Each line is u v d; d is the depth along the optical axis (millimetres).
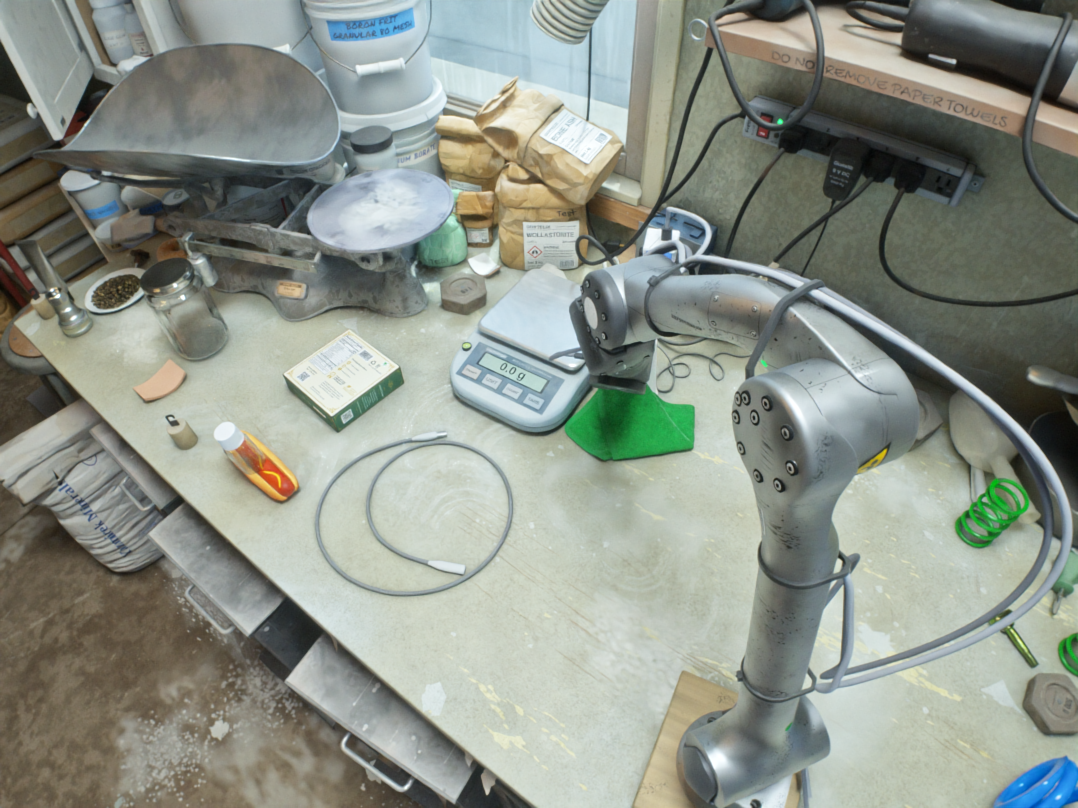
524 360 906
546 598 732
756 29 552
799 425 280
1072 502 774
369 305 1064
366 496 831
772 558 361
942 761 591
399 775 1189
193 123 987
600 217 1141
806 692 426
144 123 1000
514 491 829
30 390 2259
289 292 1040
